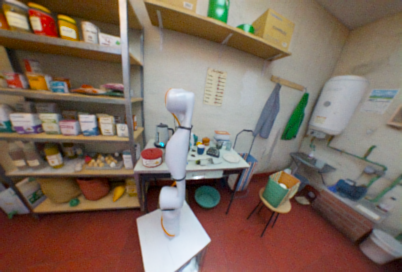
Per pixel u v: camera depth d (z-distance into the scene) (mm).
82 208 948
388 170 1043
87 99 646
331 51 1386
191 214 675
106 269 681
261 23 875
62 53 705
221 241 979
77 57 788
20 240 705
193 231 579
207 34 906
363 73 1231
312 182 1778
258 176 2026
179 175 415
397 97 999
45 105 751
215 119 1354
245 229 1110
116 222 981
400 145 979
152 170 748
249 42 926
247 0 936
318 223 1235
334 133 1326
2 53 662
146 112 1124
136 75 970
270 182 932
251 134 1585
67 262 667
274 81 1333
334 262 871
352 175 1314
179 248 494
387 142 1058
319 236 1087
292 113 1575
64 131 708
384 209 996
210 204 1361
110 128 814
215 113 1324
